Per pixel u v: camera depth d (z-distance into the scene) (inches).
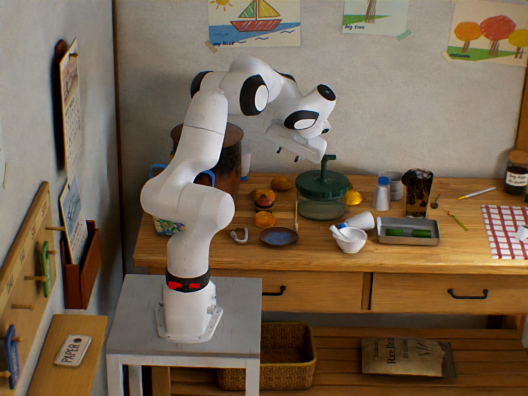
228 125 127.10
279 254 117.65
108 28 125.84
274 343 139.72
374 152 137.97
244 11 128.82
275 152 137.98
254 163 138.73
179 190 97.26
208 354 98.00
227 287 109.37
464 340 143.77
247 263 116.51
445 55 131.48
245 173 135.62
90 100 113.68
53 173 93.52
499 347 142.23
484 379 135.01
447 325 151.03
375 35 130.35
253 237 121.38
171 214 97.62
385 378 134.88
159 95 134.17
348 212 128.31
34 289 83.27
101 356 126.30
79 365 87.22
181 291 100.26
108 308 131.95
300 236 121.94
